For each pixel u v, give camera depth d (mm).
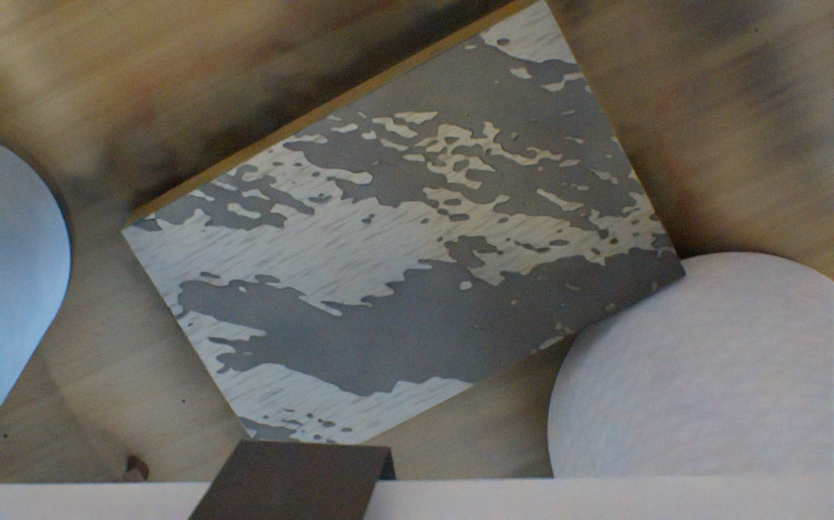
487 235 472
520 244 473
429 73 456
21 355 413
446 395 489
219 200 467
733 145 487
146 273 498
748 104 483
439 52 458
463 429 517
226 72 478
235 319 480
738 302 451
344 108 459
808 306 447
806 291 463
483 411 515
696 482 60
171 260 473
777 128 485
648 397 423
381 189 467
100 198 490
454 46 454
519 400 514
